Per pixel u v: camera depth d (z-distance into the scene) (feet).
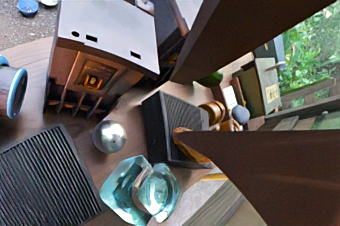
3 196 0.468
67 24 0.171
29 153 0.439
